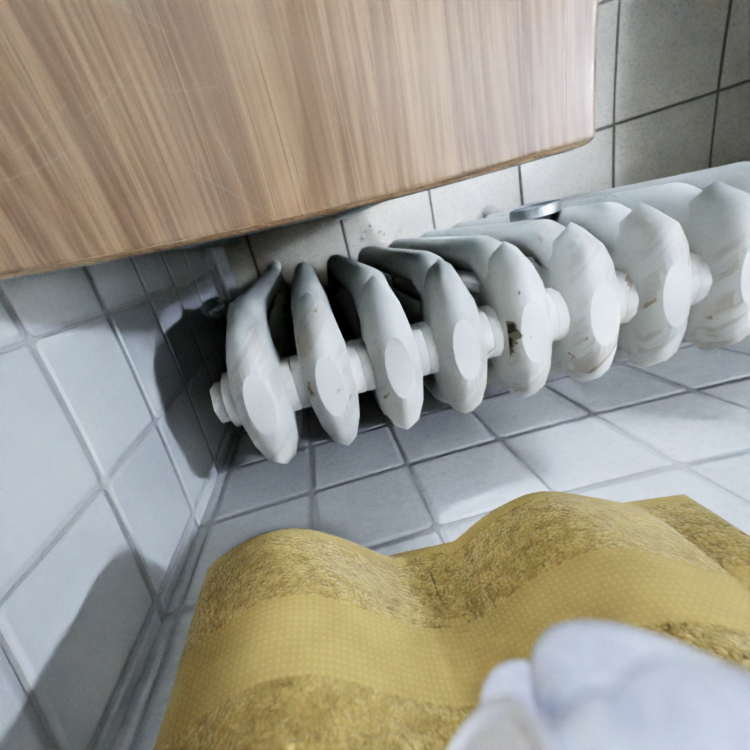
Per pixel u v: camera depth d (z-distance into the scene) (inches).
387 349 14.91
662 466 15.44
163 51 7.25
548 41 7.99
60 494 10.93
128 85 7.30
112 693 11.35
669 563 7.27
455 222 39.72
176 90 7.39
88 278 14.93
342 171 8.04
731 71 39.77
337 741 5.58
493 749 2.12
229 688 6.35
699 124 40.57
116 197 7.68
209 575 8.89
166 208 7.82
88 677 10.68
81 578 11.00
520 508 8.90
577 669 2.20
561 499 8.81
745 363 21.01
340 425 15.62
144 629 13.04
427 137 8.10
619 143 39.97
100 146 7.46
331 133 7.85
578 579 7.12
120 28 7.12
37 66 7.13
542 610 7.08
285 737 5.57
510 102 8.15
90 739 10.50
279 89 7.57
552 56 8.06
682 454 15.84
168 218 7.86
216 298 22.32
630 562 7.12
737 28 38.95
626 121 39.60
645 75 38.80
